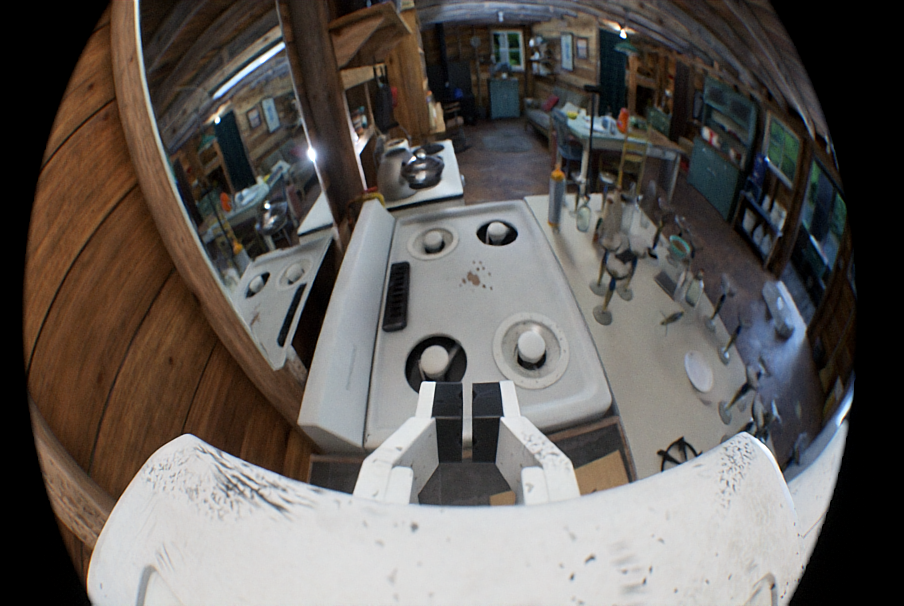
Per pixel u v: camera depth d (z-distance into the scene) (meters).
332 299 0.633
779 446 0.549
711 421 0.491
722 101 1.603
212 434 0.365
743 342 1.202
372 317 0.683
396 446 0.066
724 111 1.645
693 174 2.836
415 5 2.370
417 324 0.680
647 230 1.103
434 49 4.926
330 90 0.800
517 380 0.539
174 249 0.285
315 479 0.476
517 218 0.919
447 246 0.902
